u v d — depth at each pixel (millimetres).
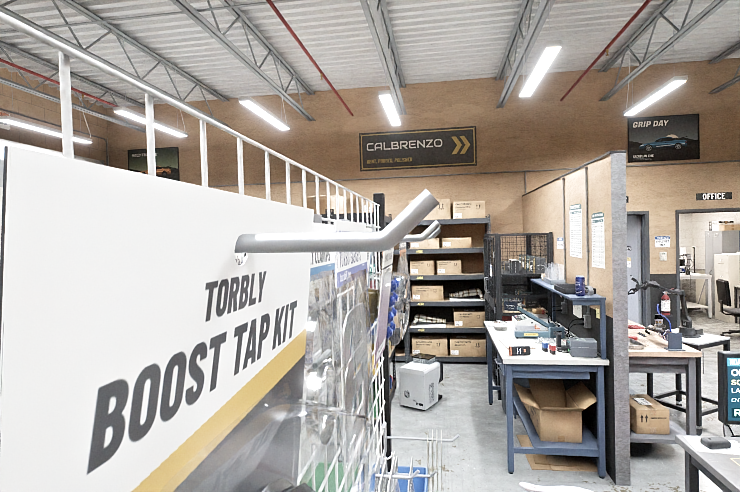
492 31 5133
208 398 123
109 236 82
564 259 4366
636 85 6353
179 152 7428
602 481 3271
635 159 6377
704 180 6254
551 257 4826
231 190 7309
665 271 6360
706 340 4024
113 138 7603
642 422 3574
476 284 6760
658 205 6351
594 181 3508
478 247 6422
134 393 92
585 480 3290
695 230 10853
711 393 4959
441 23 4906
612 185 3167
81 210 75
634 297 6687
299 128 7109
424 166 6827
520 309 4016
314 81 6664
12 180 63
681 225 11026
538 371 3389
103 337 82
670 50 5819
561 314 4584
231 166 7298
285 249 133
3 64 5717
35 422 69
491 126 6666
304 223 198
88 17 4478
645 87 6336
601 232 3378
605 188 3278
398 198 6903
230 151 7294
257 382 157
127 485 92
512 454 3400
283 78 6434
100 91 6857
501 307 4923
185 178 7424
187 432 114
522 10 4581
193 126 7379
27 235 66
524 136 6600
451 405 4821
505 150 6645
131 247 88
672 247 6338
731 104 6178
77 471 79
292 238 132
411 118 6841
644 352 3457
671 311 6362
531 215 5979
